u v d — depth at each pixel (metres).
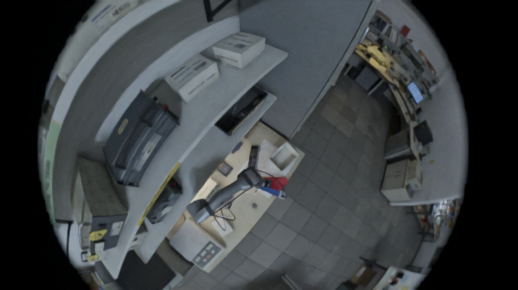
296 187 1.633
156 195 0.251
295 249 1.381
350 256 1.264
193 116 0.299
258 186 0.616
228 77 0.335
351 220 1.464
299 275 1.236
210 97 0.315
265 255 1.362
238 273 1.265
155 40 0.215
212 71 0.298
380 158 1.745
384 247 1.197
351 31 0.190
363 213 1.481
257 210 0.822
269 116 0.911
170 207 0.451
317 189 1.621
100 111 0.184
